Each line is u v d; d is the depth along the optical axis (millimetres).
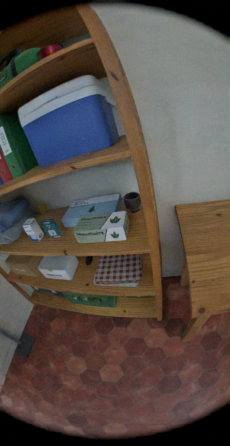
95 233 667
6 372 709
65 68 335
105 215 721
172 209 954
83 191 1000
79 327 1148
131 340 960
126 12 212
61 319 1242
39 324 1219
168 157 770
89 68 394
